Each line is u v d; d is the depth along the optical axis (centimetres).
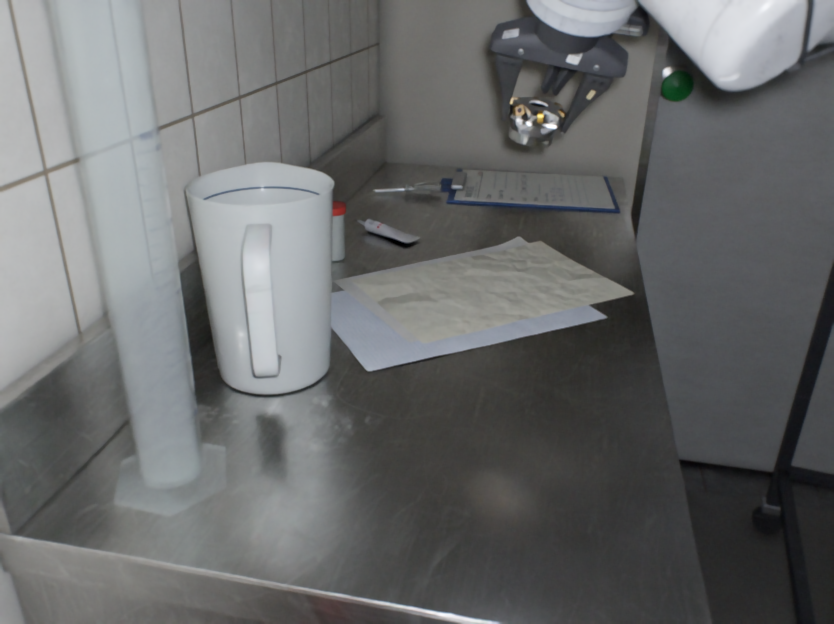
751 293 181.7
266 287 59.1
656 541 54.3
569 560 52.4
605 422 68.3
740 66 45.3
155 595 53.3
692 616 48.1
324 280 70.0
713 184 172.7
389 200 131.1
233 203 74.2
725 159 169.7
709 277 182.3
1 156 51.7
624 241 113.1
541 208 127.9
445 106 151.7
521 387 73.7
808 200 169.6
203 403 70.3
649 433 66.7
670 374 195.8
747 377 191.4
